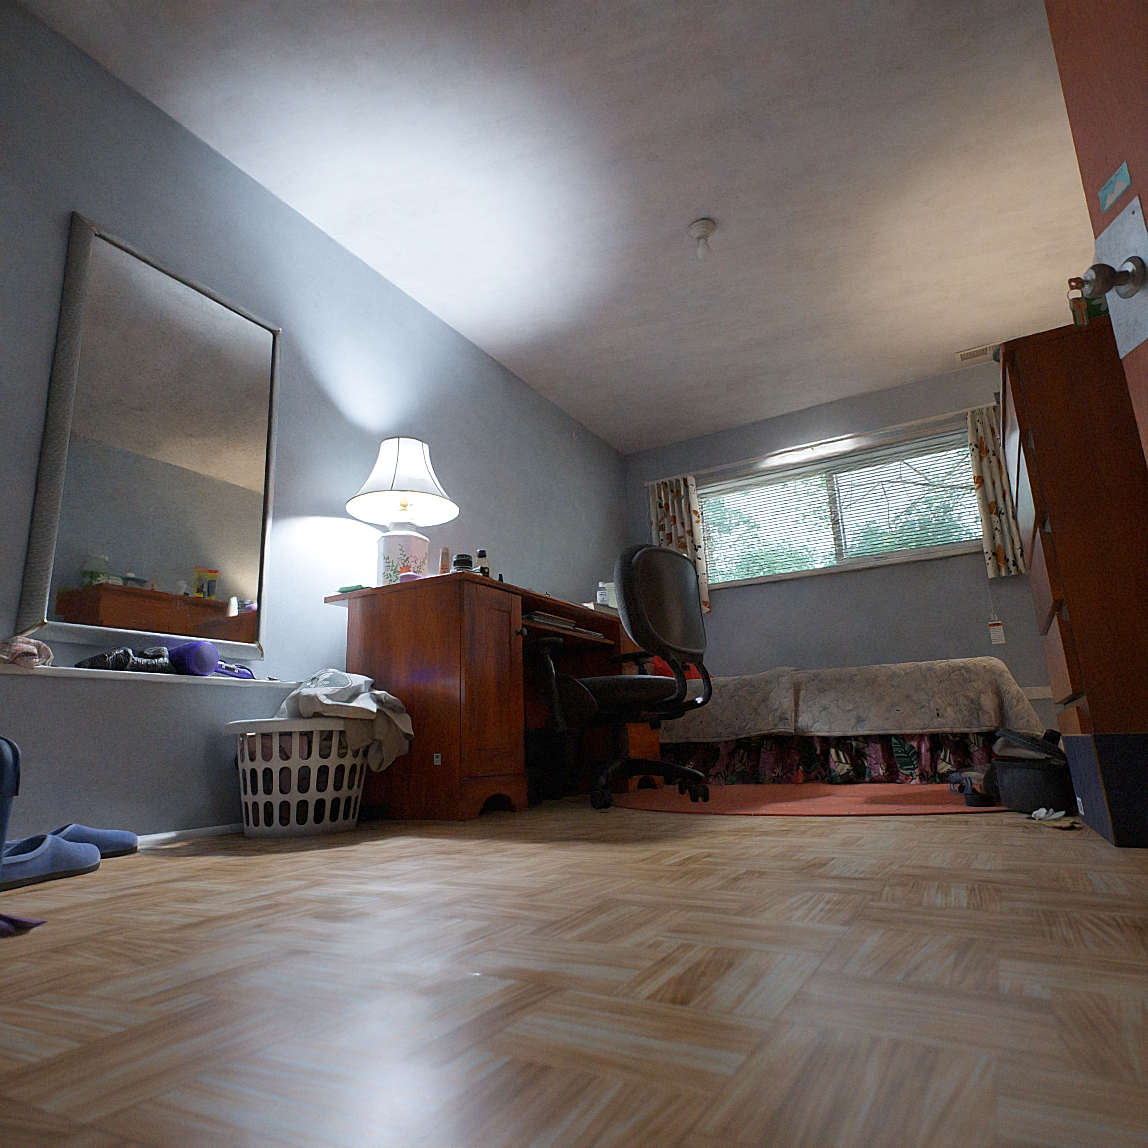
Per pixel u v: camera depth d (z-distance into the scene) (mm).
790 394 4542
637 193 2853
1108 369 1876
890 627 4235
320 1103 429
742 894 958
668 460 5178
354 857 1442
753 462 4847
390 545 2691
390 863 1342
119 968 735
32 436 1940
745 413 4778
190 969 717
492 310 3564
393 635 2386
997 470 4000
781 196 2901
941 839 1420
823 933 756
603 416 4742
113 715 1843
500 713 2351
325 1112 418
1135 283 1213
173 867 1424
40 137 2087
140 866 1462
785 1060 462
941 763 2998
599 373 4197
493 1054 485
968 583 4078
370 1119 408
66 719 1752
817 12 2193
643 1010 554
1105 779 1307
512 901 963
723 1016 537
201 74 2320
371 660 2414
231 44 2227
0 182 1978
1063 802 1757
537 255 3183
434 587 2335
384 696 2024
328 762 1917
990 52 2350
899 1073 442
